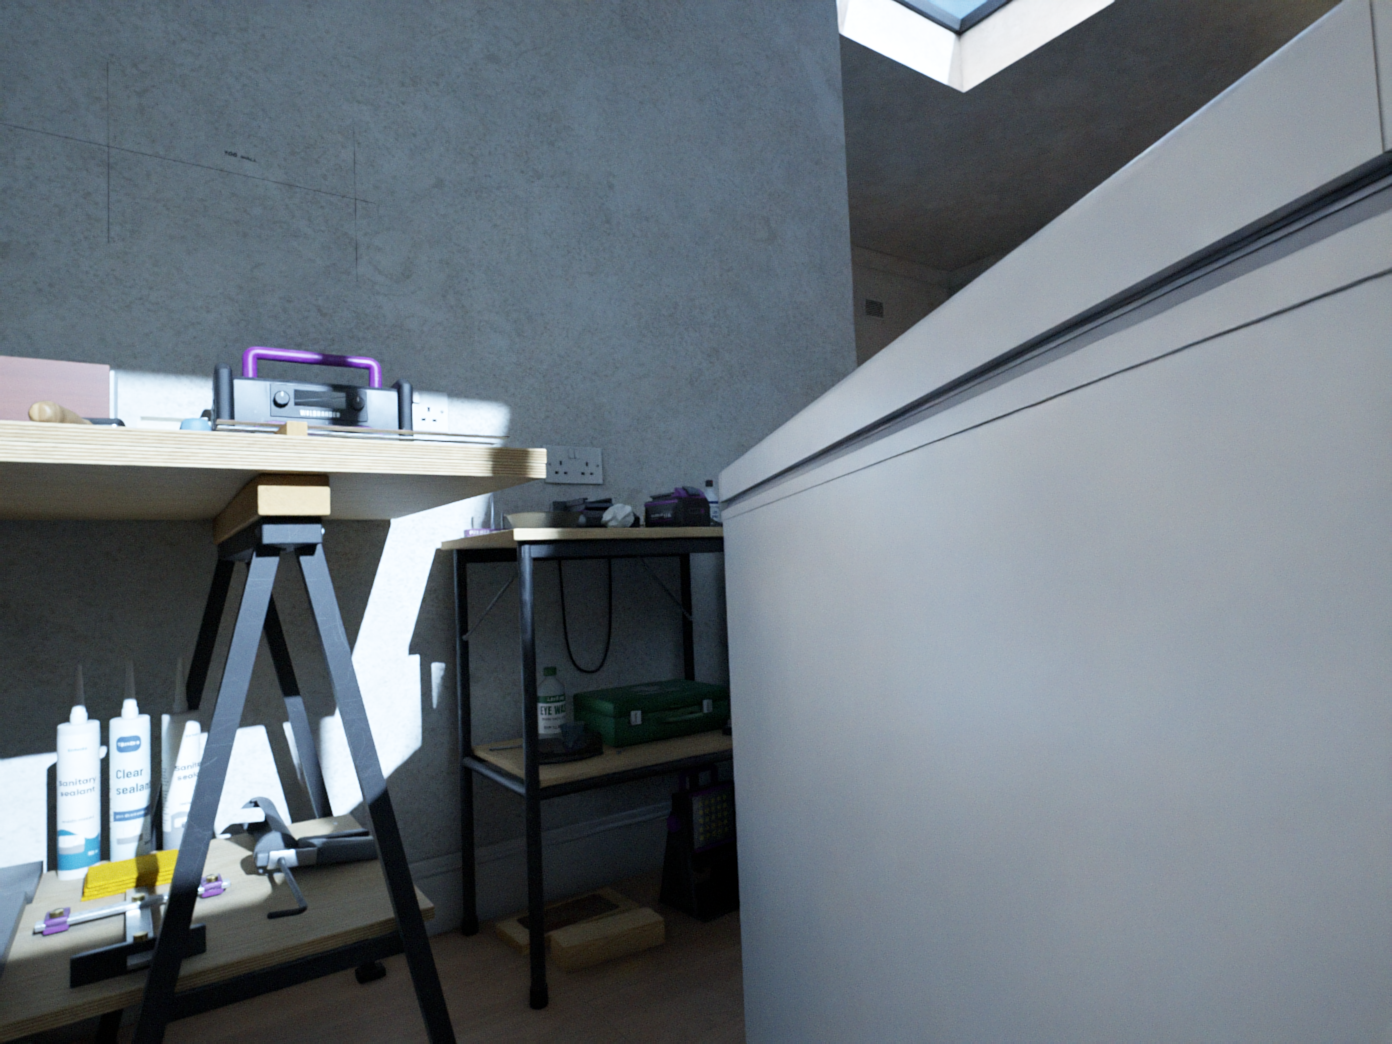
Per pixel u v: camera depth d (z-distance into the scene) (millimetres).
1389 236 199
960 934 456
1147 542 292
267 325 1496
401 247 1647
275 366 1499
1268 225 243
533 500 1776
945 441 453
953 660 453
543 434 1800
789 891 866
